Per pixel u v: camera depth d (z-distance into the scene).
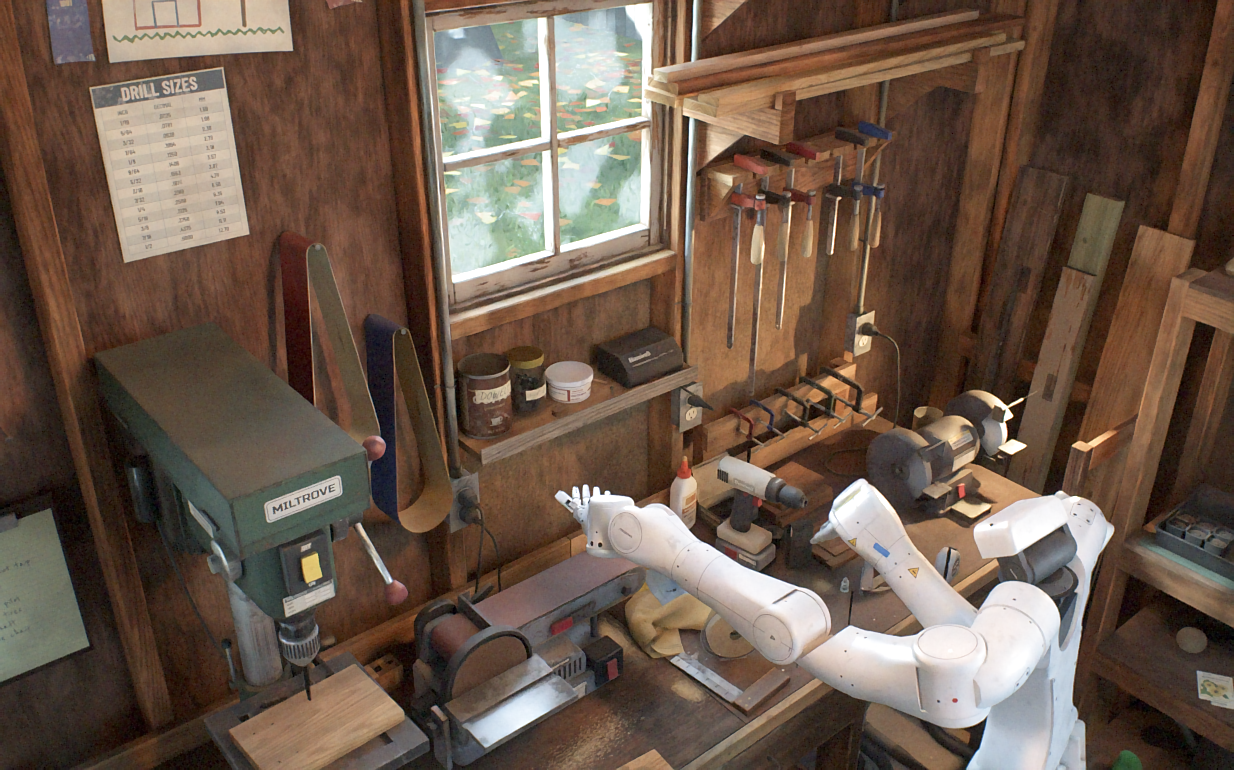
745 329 2.821
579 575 2.150
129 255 1.757
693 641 2.316
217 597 2.091
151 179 1.737
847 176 2.689
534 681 1.954
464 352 2.260
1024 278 3.129
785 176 2.542
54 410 1.769
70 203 1.674
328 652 2.180
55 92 1.605
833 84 2.202
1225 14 2.580
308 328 1.874
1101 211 2.913
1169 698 2.708
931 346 3.439
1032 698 1.658
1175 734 3.109
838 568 2.538
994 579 2.665
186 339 1.725
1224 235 2.825
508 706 1.899
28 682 1.900
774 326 2.895
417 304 2.089
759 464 2.880
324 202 1.944
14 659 1.830
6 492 1.763
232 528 1.373
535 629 2.045
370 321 2.055
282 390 1.590
